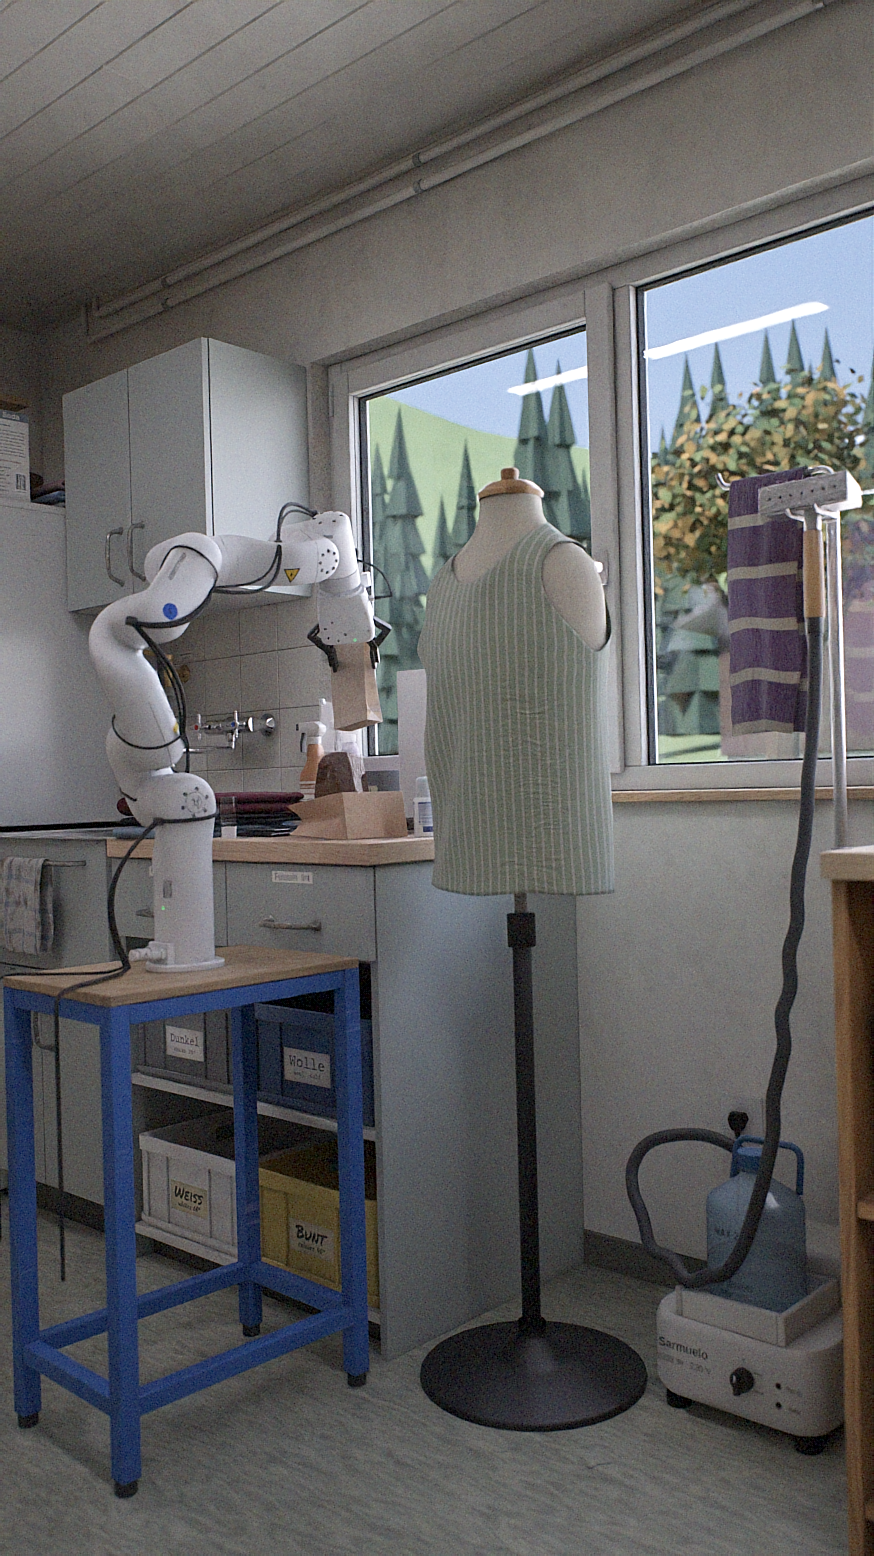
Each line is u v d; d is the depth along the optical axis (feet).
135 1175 8.866
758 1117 7.652
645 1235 6.804
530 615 6.506
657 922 8.143
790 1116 7.542
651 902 8.170
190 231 10.785
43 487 11.190
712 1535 5.445
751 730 7.101
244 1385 6.931
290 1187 7.733
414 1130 7.358
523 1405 6.496
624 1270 8.338
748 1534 5.445
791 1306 6.214
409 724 8.817
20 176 9.753
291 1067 7.732
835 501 6.435
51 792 10.755
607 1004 8.417
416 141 9.375
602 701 6.680
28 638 10.623
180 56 8.213
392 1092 7.230
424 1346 7.355
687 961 7.998
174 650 11.576
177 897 6.584
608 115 8.280
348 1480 5.953
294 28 7.943
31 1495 5.896
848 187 7.380
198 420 9.561
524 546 6.631
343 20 7.874
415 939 7.394
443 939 7.574
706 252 8.015
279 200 10.256
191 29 7.926
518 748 6.533
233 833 8.170
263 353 10.657
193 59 8.265
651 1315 7.698
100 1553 5.431
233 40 8.053
